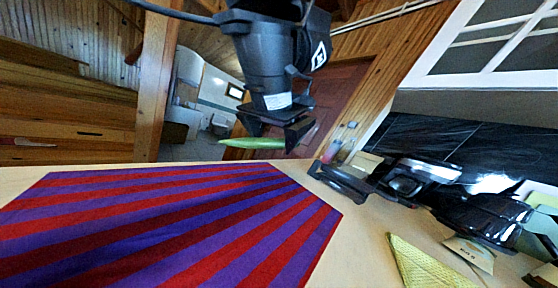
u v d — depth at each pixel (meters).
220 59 2.449
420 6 0.715
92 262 0.105
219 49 2.035
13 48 1.004
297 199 0.304
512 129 0.506
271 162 0.529
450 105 0.515
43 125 0.908
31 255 0.098
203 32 1.686
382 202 0.475
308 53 0.133
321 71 1.204
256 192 0.278
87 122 1.051
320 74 1.208
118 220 0.141
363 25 0.919
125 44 1.542
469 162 0.566
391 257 0.216
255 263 0.142
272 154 1.580
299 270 0.149
